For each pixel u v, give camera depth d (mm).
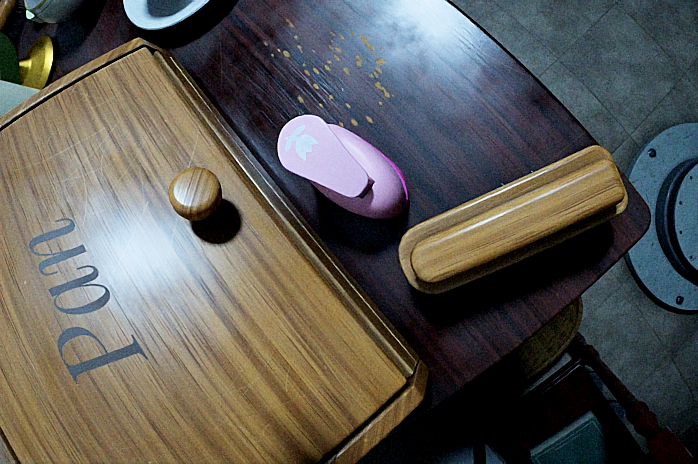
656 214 818
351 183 180
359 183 180
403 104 221
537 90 197
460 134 212
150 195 188
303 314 182
